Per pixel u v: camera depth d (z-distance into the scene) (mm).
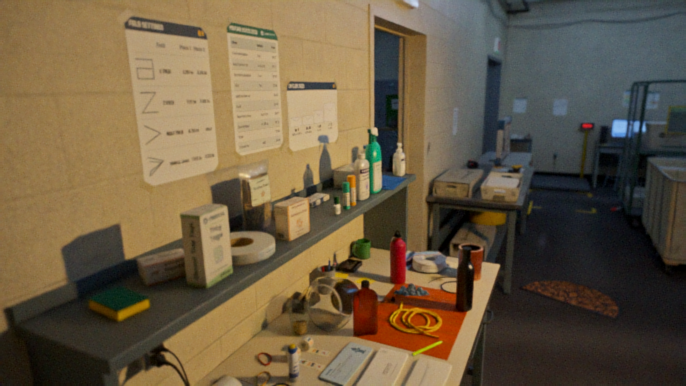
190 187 1277
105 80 1011
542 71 7766
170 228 1223
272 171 1644
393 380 1338
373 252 2434
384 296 1914
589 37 7340
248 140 1498
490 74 7462
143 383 1185
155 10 1117
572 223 5425
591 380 2533
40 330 848
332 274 1956
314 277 2019
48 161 912
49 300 925
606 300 3454
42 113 894
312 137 1890
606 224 5359
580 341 2922
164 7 1141
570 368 2645
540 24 7621
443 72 3874
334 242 2178
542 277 3911
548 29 7583
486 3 5580
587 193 6911
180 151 1230
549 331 3048
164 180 1189
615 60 7247
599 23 7235
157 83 1141
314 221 1519
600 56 7329
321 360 1469
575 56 7490
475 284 2012
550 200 6537
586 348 2842
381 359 1443
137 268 1119
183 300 959
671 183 3710
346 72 2135
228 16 1359
